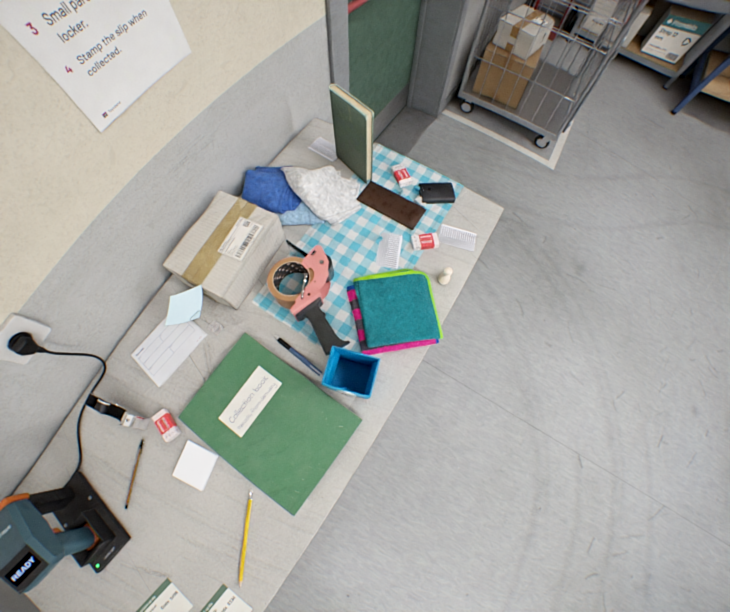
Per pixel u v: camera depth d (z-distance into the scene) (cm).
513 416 146.2
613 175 194.2
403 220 78.9
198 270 65.3
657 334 158.9
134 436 63.3
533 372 152.7
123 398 65.8
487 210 81.3
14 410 52.4
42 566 41.6
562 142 201.8
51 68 33.9
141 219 60.8
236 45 56.3
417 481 137.5
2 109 32.3
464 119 205.4
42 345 52.7
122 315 68.8
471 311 162.5
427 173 84.6
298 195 74.8
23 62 31.8
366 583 123.7
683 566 122.2
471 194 82.9
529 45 153.5
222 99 61.8
